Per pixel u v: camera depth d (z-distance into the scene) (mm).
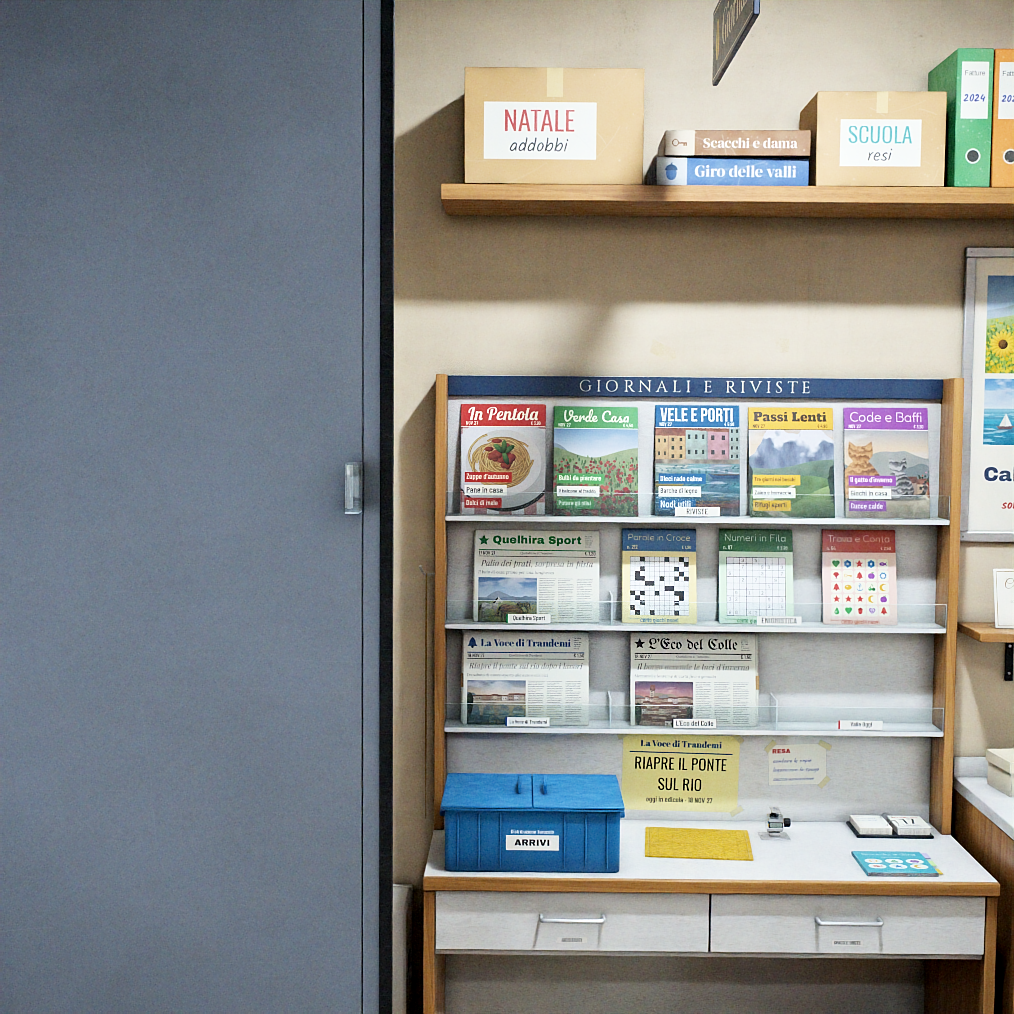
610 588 3634
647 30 3561
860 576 3600
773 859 3357
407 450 3636
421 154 3585
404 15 3563
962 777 3661
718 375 3618
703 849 3417
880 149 3326
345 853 1444
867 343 3609
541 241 3598
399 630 3667
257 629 1429
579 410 3597
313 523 1422
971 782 3611
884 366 3613
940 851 3430
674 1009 3707
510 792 3344
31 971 1455
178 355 1411
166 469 1419
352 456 1417
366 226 1401
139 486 1420
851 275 3598
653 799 3670
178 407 1415
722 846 3441
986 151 3325
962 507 3622
